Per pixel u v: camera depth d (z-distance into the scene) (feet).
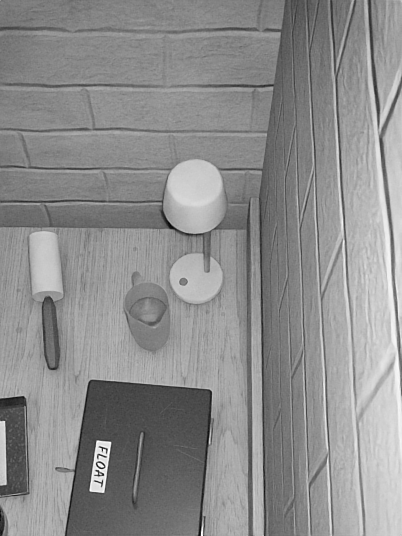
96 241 3.706
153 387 3.095
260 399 3.064
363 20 1.199
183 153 3.289
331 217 1.477
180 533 2.868
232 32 2.617
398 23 0.975
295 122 2.121
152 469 2.965
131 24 2.595
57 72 2.829
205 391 3.083
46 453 3.305
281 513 2.321
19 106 3.020
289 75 2.303
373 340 1.089
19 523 3.192
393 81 0.996
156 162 3.358
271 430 2.714
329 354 1.473
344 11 1.371
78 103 2.993
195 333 3.506
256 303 3.229
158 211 3.751
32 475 3.269
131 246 3.691
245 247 3.673
